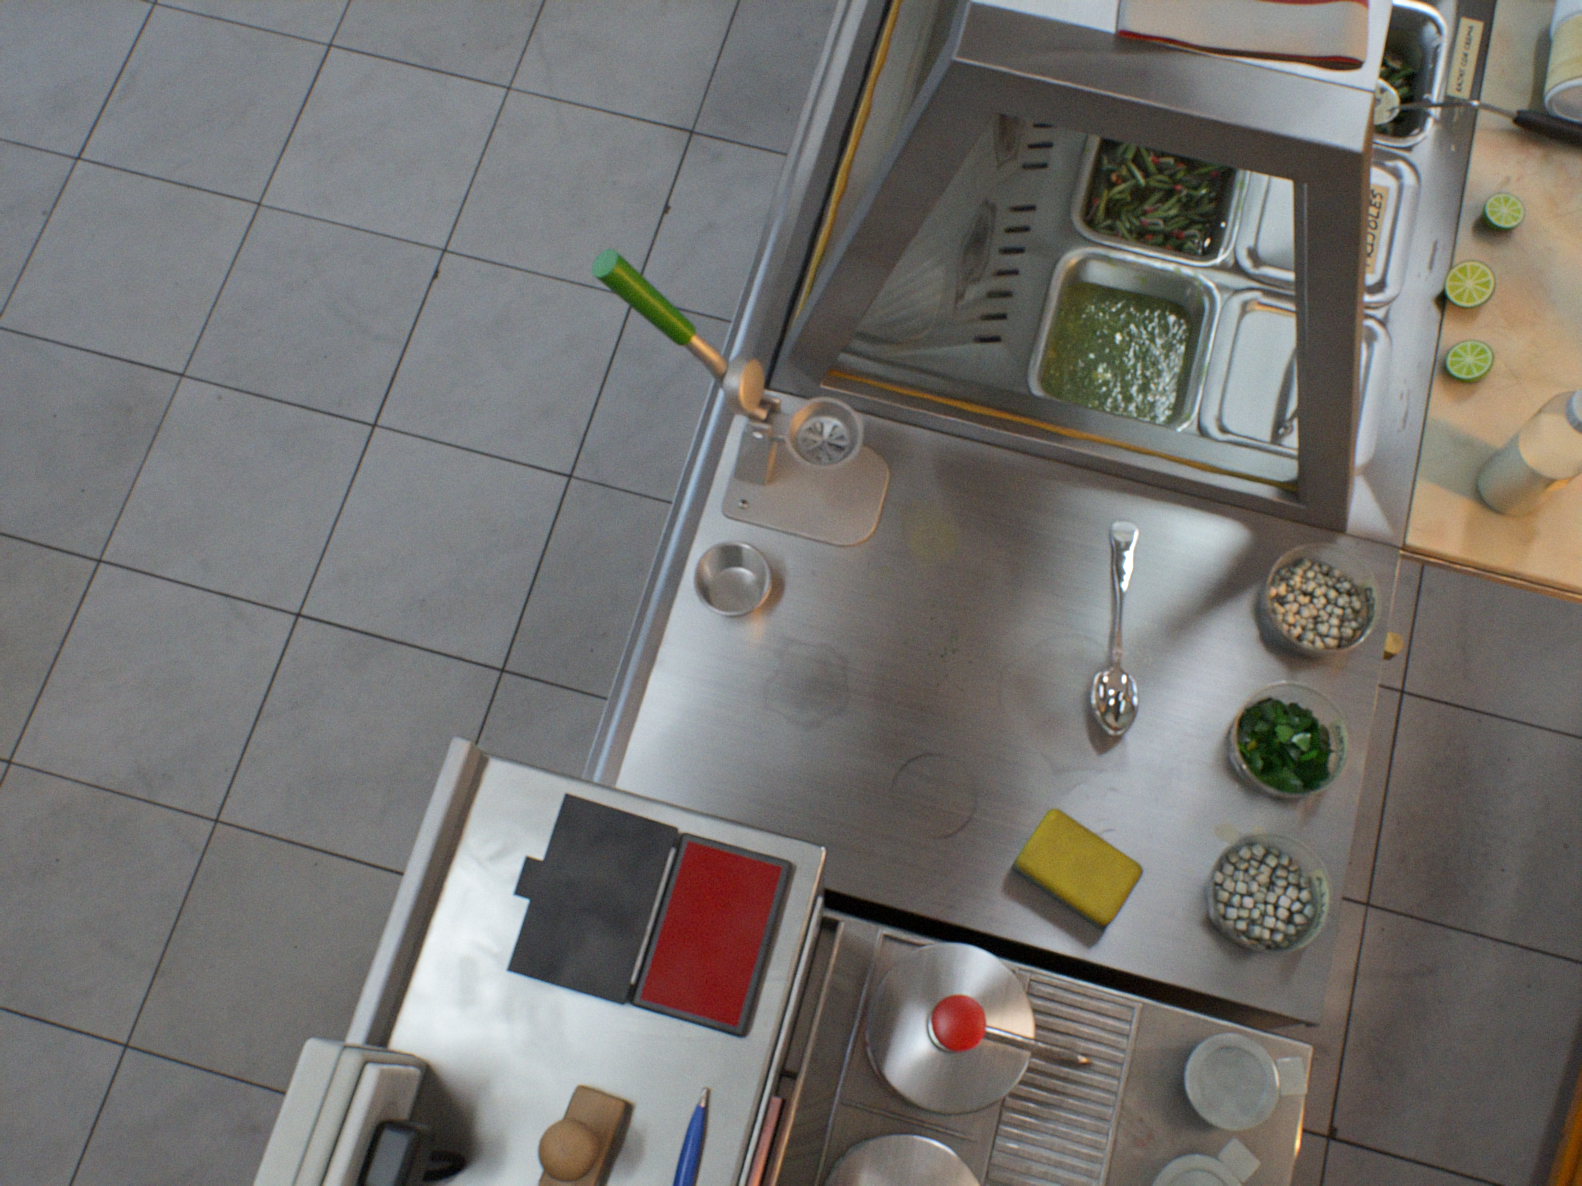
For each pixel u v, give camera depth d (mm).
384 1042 874
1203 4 927
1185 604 1356
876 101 1492
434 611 2320
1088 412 1381
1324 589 1336
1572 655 2300
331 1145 731
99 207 2538
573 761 2248
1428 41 1554
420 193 2547
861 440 1268
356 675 2289
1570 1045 2125
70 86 2612
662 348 2458
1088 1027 1242
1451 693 2281
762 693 1330
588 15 2657
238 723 2266
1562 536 1376
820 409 1286
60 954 2161
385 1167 751
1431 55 1536
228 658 2297
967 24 928
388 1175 750
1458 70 1529
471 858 906
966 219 1477
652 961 876
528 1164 853
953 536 1376
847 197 1459
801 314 1337
